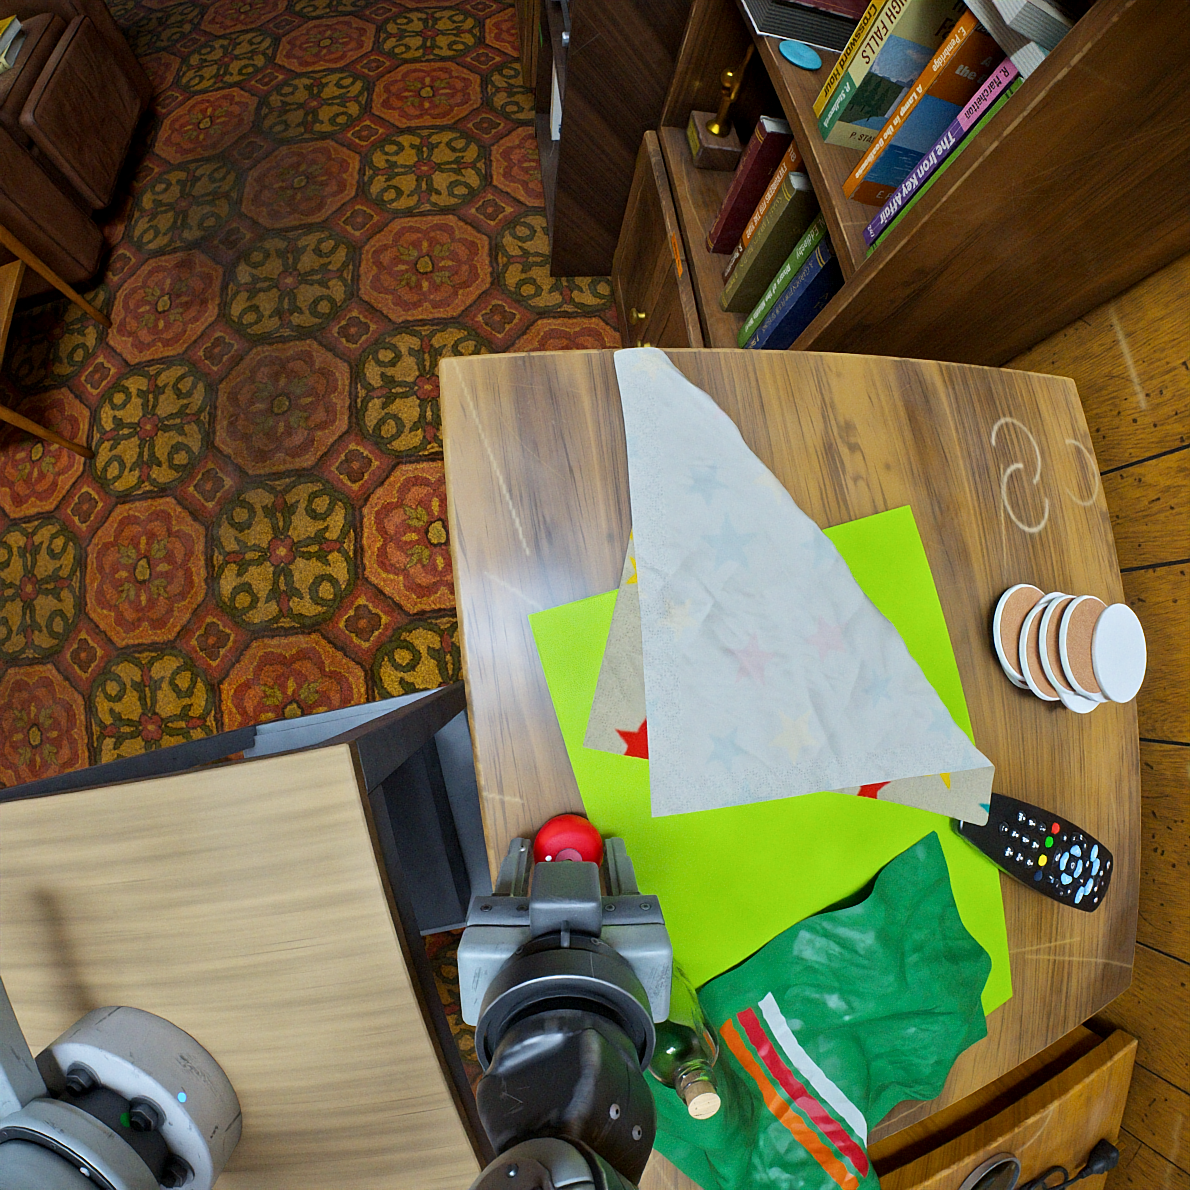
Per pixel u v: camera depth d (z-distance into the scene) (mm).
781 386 333
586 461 306
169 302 971
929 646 328
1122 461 382
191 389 964
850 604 305
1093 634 299
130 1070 191
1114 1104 317
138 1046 206
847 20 363
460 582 287
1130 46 131
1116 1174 309
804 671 308
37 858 233
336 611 973
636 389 309
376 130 1098
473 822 832
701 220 678
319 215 1050
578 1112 93
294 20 1101
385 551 1000
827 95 357
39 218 682
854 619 306
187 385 963
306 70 1088
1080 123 183
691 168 689
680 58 572
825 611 308
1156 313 318
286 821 266
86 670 868
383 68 1124
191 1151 189
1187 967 306
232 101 1043
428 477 1030
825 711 308
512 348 1088
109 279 948
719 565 306
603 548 302
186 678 907
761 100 646
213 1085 224
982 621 341
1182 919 321
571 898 162
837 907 298
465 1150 256
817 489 329
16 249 629
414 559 1008
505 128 1155
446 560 1018
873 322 405
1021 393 376
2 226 579
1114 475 393
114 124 798
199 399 965
